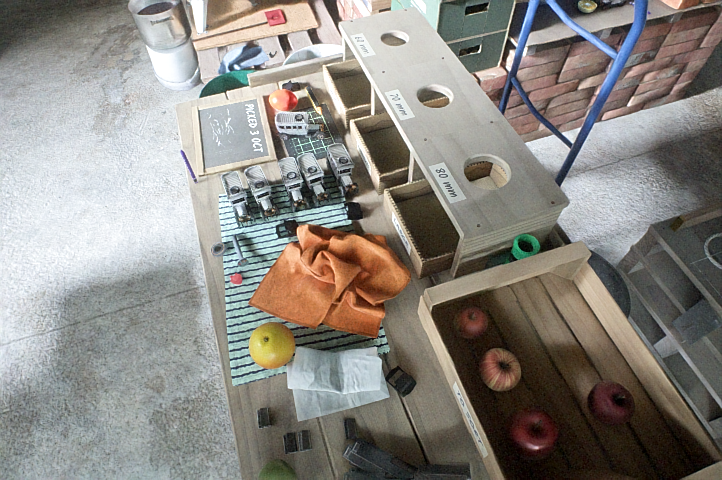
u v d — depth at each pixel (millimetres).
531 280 843
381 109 1043
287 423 717
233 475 1393
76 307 1729
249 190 984
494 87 1794
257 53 2167
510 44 1758
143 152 2191
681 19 1851
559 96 1983
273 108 1141
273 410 729
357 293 830
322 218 938
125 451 1437
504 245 814
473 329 745
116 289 1770
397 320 812
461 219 748
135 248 1877
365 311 798
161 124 2301
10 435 1468
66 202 2025
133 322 1689
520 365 754
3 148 2233
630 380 735
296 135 1069
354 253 869
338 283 803
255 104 1140
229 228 929
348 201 967
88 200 2029
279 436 707
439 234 893
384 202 936
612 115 2234
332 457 689
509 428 653
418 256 818
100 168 2138
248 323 811
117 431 1472
